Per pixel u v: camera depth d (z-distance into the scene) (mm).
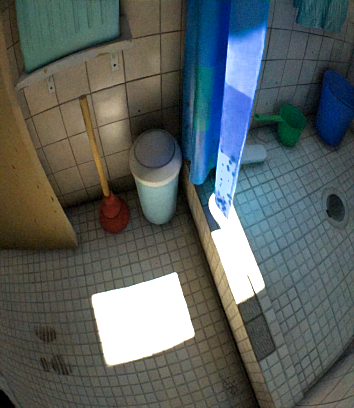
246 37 397
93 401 456
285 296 615
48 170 740
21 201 568
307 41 800
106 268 777
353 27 809
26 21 308
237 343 632
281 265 677
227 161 598
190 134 754
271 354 486
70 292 700
